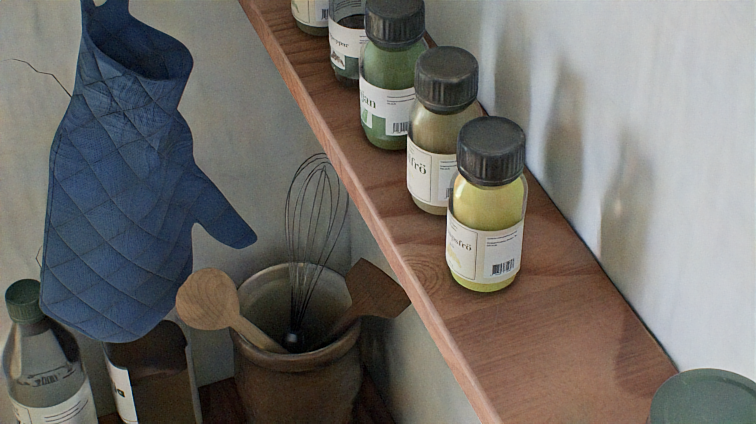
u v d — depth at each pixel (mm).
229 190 1206
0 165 1098
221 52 1108
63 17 1034
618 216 738
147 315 1111
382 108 819
